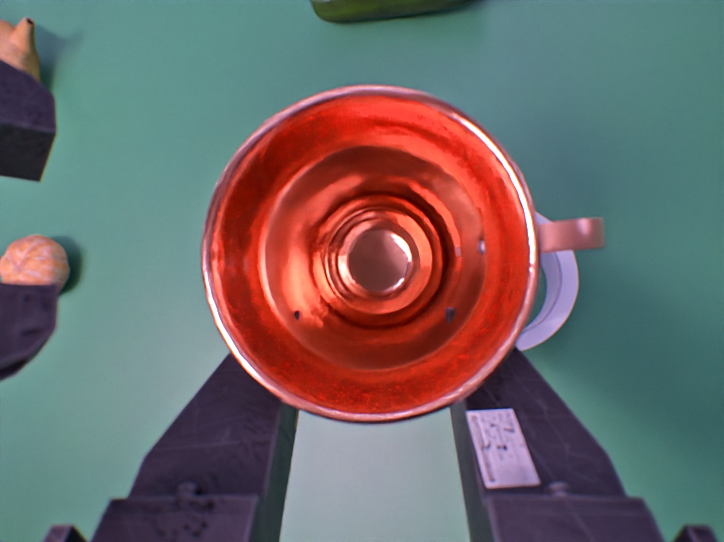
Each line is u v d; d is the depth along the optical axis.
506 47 0.391
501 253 0.140
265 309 0.150
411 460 0.360
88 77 0.485
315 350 0.156
